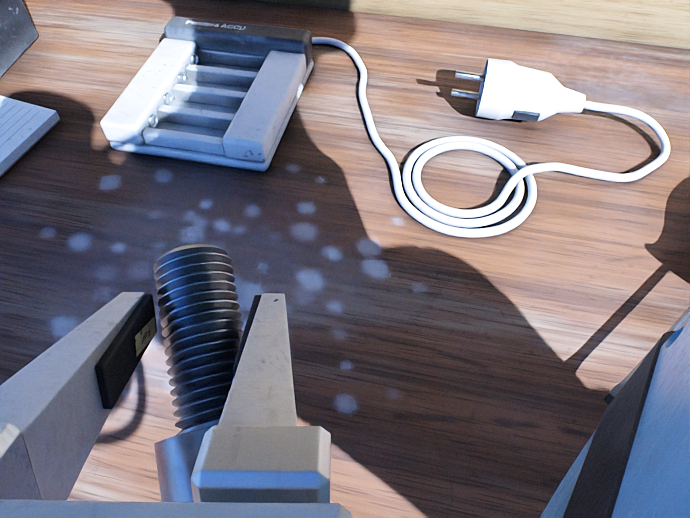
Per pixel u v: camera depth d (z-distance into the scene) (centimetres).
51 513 6.2
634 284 27.8
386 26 42.8
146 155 34.3
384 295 27.7
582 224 30.3
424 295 27.7
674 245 29.3
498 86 33.0
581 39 41.3
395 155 33.9
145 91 34.4
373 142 34.4
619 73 38.7
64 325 27.0
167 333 13.3
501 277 28.3
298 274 28.6
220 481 7.2
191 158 33.4
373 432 23.5
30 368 10.1
